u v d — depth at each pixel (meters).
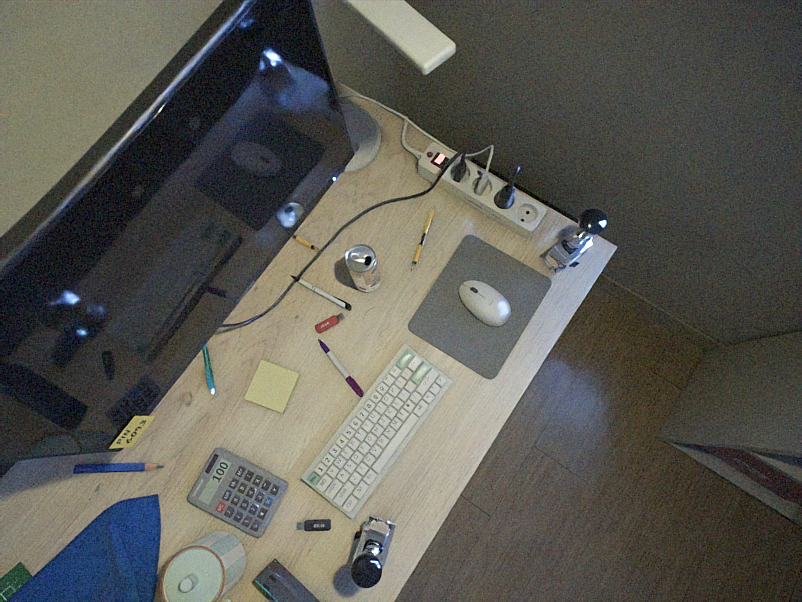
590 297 1.651
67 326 0.443
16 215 0.621
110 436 0.601
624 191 1.176
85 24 0.567
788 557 1.470
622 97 0.945
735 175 0.949
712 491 1.507
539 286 0.906
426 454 0.845
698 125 0.901
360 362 0.883
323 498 0.832
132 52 0.625
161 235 0.479
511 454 1.540
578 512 1.499
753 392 1.233
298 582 0.797
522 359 0.879
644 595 1.447
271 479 0.827
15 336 0.405
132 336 0.528
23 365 0.428
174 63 0.400
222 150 0.485
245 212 0.576
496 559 1.473
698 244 1.184
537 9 0.891
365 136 0.969
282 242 0.693
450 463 0.841
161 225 0.471
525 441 1.549
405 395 0.846
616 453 1.536
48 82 0.567
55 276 0.402
